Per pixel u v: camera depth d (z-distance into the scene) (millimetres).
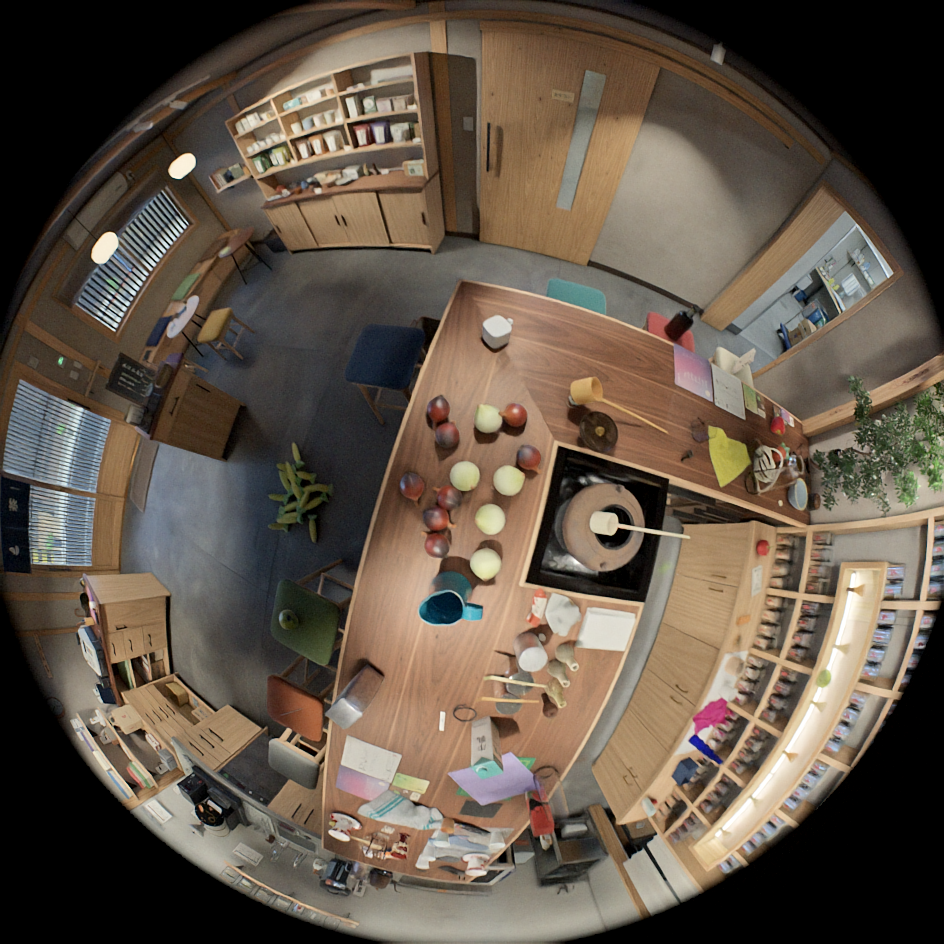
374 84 633
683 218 1284
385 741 659
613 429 810
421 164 1375
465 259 2181
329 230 1994
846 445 577
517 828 528
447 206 1905
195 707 1245
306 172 1476
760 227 910
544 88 669
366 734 663
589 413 818
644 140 828
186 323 1524
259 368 1995
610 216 1585
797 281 1041
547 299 973
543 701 662
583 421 815
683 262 1675
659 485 829
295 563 1687
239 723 1200
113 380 1222
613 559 729
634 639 1562
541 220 1824
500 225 1986
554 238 1972
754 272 1256
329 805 541
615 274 2154
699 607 1236
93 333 887
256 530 1729
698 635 1140
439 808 573
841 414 585
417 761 640
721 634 974
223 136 716
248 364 2009
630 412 827
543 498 828
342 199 1611
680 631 1306
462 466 770
